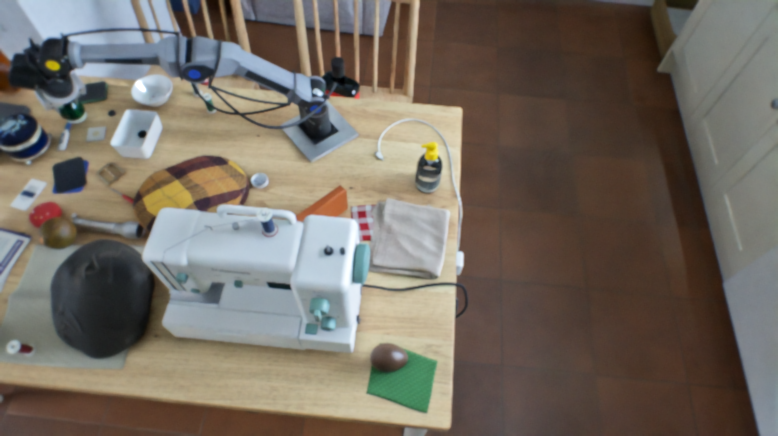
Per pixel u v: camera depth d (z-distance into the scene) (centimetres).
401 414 101.4
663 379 180.6
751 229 179.1
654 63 263.4
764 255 167.7
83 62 104.2
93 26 181.6
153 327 108.9
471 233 208.8
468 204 215.9
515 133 236.5
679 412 174.9
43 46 101.6
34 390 172.5
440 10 279.8
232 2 163.0
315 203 115.4
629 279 200.2
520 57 262.6
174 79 186.1
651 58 265.3
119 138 130.2
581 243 208.0
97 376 103.3
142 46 106.3
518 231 209.9
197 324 100.8
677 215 216.1
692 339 188.4
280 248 87.0
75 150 132.1
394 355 101.6
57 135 134.5
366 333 109.6
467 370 180.4
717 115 206.0
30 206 123.2
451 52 263.0
